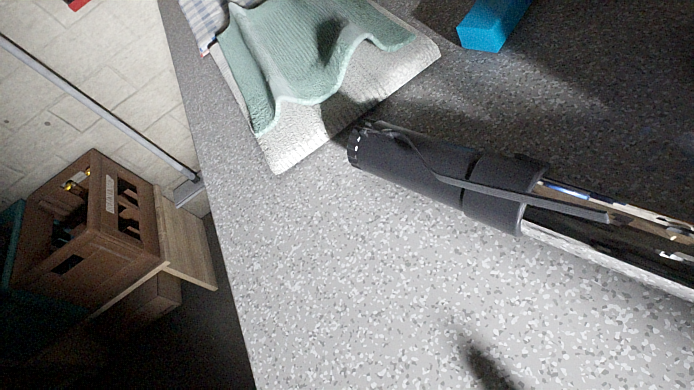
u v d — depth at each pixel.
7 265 1.162
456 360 0.238
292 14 0.497
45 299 1.204
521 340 0.230
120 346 1.591
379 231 0.309
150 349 1.517
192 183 1.574
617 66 0.296
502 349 0.231
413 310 0.265
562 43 0.329
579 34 0.327
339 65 0.371
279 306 0.312
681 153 0.246
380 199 0.324
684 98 0.263
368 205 0.326
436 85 0.365
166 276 1.575
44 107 1.214
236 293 0.337
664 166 0.246
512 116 0.312
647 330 0.208
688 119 0.255
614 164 0.260
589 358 0.212
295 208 0.359
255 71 0.453
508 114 0.315
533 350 0.224
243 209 0.388
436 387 0.235
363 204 0.329
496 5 0.344
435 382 0.237
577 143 0.278
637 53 0.295
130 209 1.333
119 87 1.269
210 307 1.500
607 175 0.258
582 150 0.274
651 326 0.208
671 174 0.242
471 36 0.352
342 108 0.373
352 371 0.261
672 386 0.192
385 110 0.376
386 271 0.288
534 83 0.320
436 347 0.247
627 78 0.288
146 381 1.445
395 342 0.259
